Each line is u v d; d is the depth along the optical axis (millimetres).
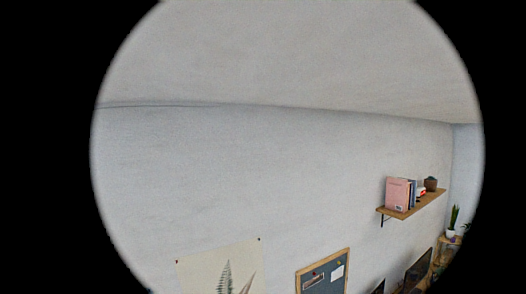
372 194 1139
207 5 154
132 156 509
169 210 572
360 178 1063
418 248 1684
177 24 177
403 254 1492
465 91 453
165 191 564
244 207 709
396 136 1250
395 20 180
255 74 368
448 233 1928
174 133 570
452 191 2060
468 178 1871
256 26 199
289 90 509
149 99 509
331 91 531
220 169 654
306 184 859
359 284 1166
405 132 1319
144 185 531
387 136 1187
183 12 158
